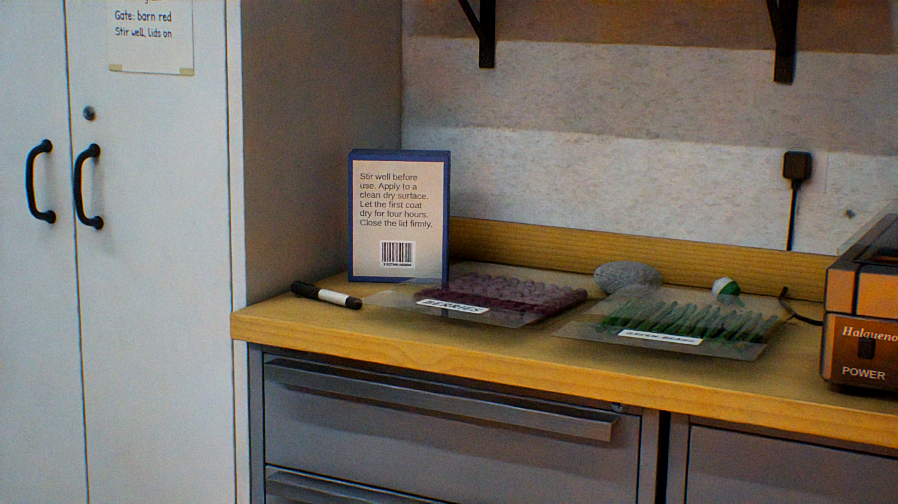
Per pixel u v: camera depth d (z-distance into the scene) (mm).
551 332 1752
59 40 1937
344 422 1820
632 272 1928
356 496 1797
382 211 1994
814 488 1541
